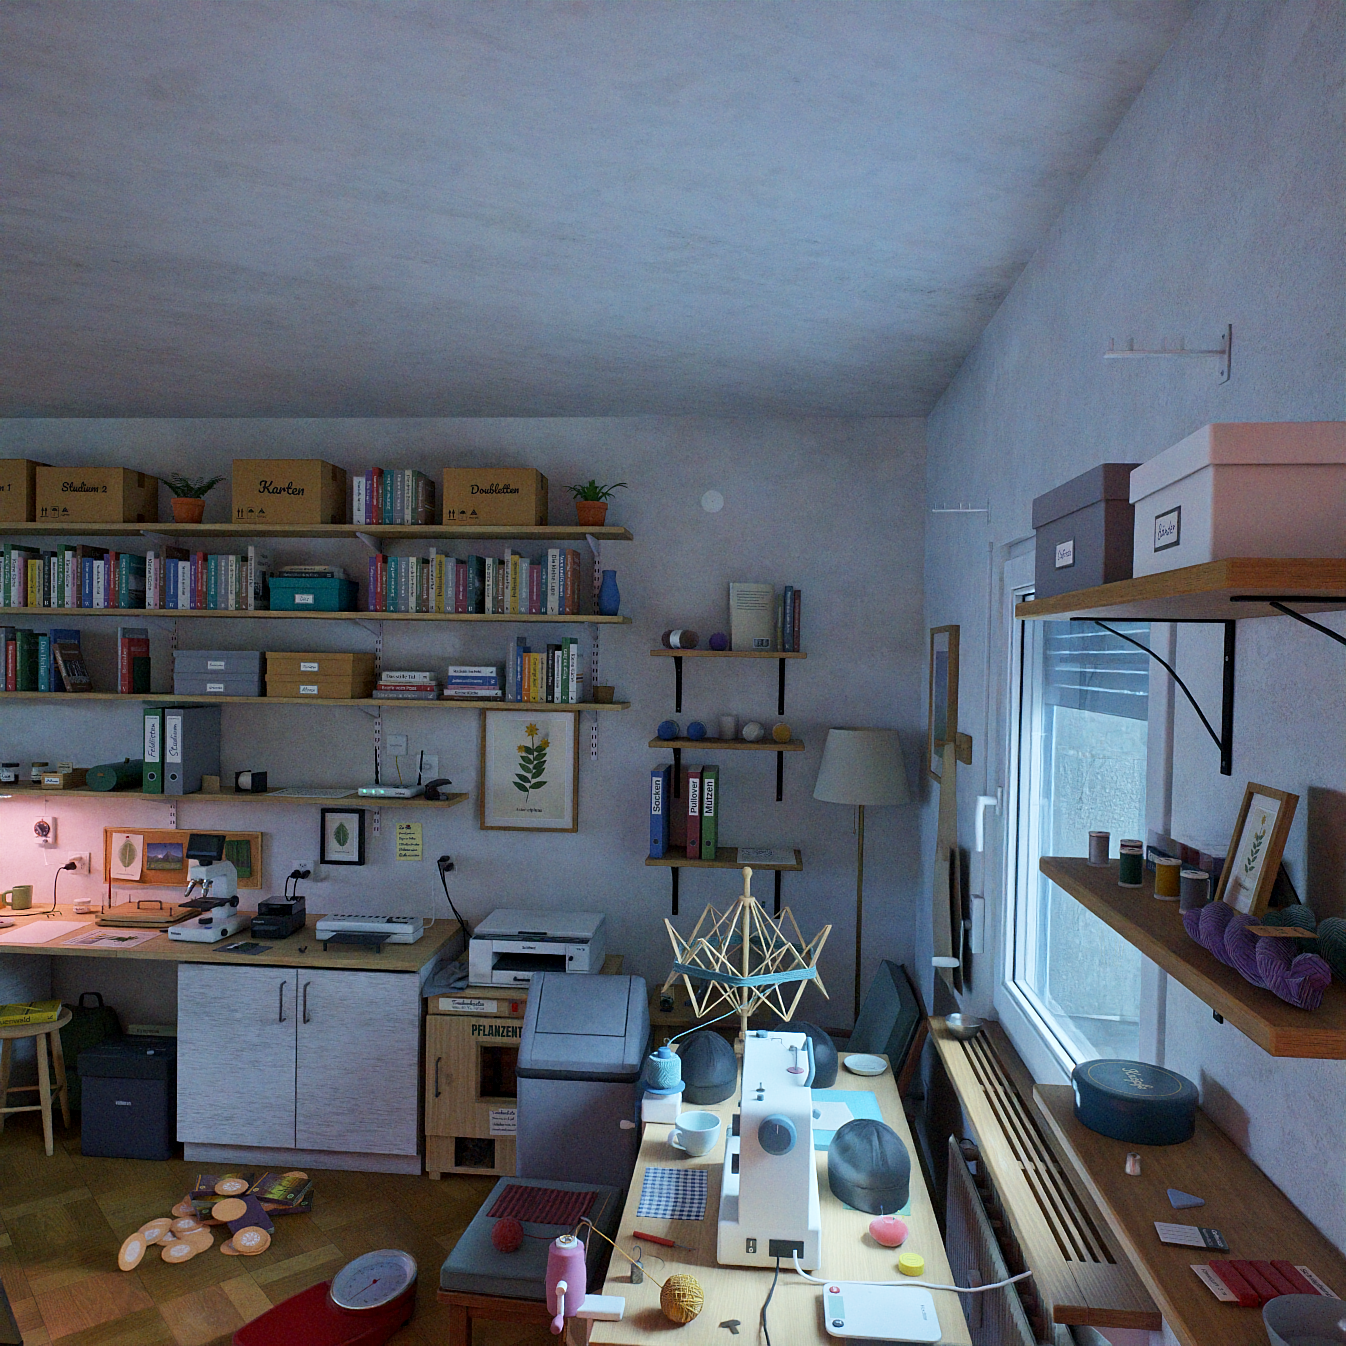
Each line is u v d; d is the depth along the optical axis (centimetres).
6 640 409.9
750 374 347.0
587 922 386.4
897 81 169.4
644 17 153.6
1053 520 131.7
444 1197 357.4
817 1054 267.9
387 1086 367.6
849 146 191.2
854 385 358.6
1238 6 134.9
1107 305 186.1
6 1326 274.1
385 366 345.1
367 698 402.2
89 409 415.9
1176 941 101.8
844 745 377.9
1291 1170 115.6
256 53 164.6
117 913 405.3
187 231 235.8
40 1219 339.3
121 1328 285.9
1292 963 83.0
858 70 166.4
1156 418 161.0
